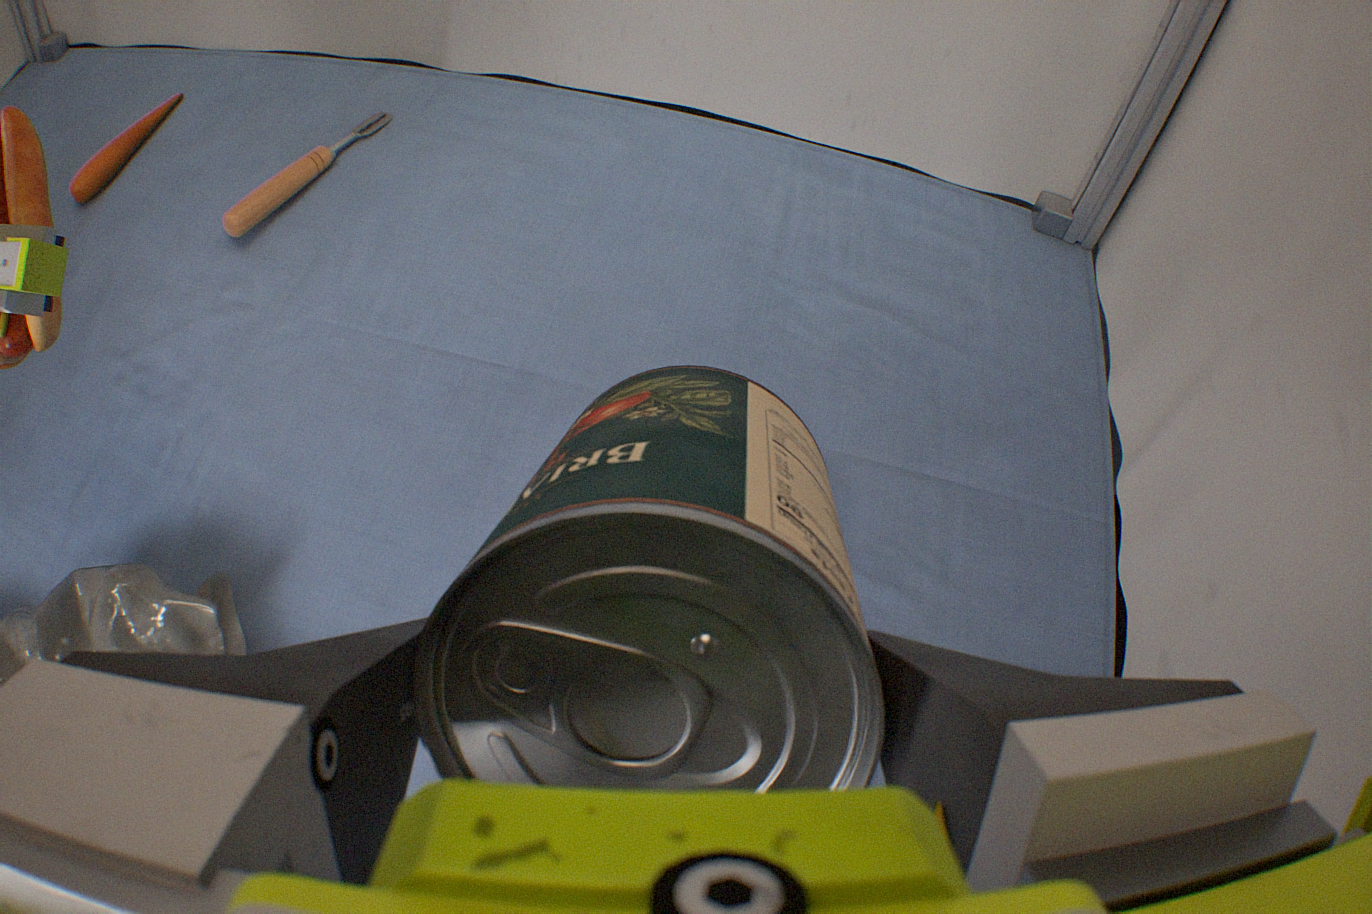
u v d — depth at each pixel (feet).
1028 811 0.240
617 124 2.326
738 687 0.387
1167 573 1.552
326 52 2.431
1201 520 1.450
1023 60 1.971
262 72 2.368
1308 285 1.196
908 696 0.373
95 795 0.184
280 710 0.249
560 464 0.468
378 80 2.364
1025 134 2.172
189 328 1.812
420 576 1.574
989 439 1.888
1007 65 1.996
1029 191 2.340
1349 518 0.985
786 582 0.371
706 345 1.935
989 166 2.287
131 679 0.249
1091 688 0.308
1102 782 0.232
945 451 1.857
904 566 1.697
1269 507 1.237
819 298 2.050
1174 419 1.641
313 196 2.073
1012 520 1.782
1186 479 1.542
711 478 0.410
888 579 1.679
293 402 1.740
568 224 2.092
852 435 1.851
